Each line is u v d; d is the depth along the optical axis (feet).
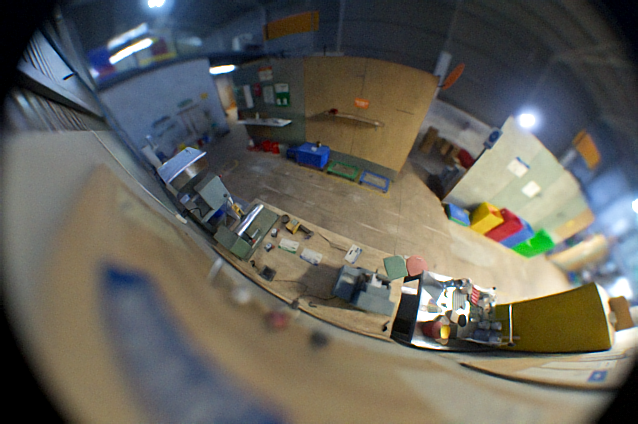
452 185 7.553
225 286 1.071
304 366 0.476
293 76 5.926
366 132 7.345
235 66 17.901
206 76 8.801
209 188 2.617
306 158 8.812
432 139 11.731
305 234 3.577
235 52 9.576
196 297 0.530
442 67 9.640
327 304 2.540
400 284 2.833
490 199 5.922
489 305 1.948
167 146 8.783
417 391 0.330
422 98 4.577
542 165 2.447
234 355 0.319
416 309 2.352
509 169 4.058
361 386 0.392
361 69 4.680
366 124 6.958
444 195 8.042
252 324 0.699
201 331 0.323
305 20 3.222
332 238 3.558
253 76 6.349
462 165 12.146
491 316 1.754
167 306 0.283
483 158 4.772
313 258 3.180
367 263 3.176
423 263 4.287
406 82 4.360
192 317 0.358
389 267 3.102
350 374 0.508
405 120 5.815
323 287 2.774
